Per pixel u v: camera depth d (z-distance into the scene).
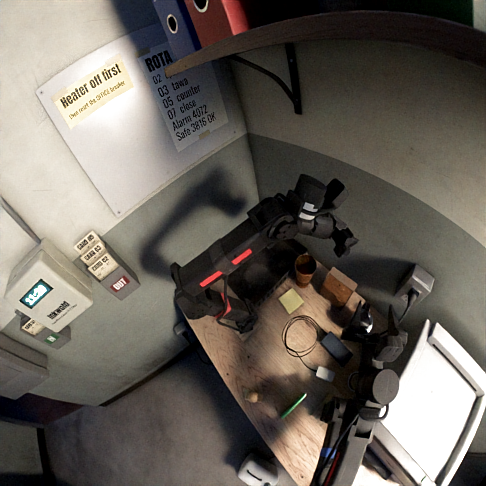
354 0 0.090
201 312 0.416
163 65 0.416
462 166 0.106
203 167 0.660
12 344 0.520
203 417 1.008
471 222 0.111
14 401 1.411
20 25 0.192
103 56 0.336
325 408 0.332
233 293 0.787
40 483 0.601
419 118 0.158
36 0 0.176
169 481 0.731
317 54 0.272
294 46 0.302
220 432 0.905
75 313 0.521
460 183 0.120
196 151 0.600
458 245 0.151
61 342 0.610
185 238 0.776
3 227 0.393
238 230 0.362
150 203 0.624
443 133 0.123
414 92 0.141
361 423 0.177
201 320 0.762
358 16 0.055
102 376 0.974
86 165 0.452
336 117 0.336
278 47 0.338
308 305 0.622
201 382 1.183
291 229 0.326
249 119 0.620
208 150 0.620
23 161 0.362
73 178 0.460
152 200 0.623
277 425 0.410
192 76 0.467
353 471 0.125
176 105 0.493
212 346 0.674
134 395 1.250
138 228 0.645
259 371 0.551
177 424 1.019
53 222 0.480
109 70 0.362
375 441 0.171
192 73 0.462
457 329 0.155
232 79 0.540
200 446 0.873
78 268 0.583
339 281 0.528
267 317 0.664
